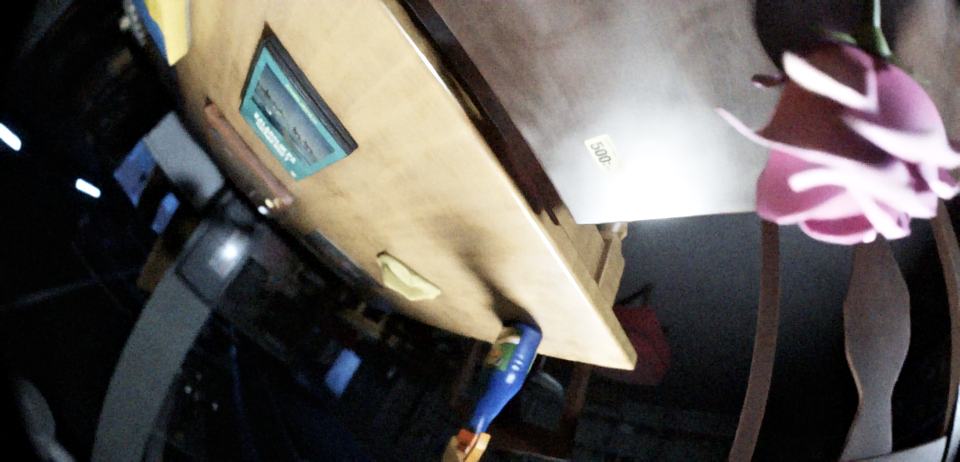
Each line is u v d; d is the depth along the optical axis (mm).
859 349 186
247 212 1540
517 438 666
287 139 301
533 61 154
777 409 1988
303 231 654
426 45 174
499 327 491
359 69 197
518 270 315
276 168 433
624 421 2960
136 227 5714
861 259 228
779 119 68
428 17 245
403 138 236
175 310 1154
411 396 6031
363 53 183
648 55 124
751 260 1053
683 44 111
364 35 171
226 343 2864
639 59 127
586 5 119
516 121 191
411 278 468
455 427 4391
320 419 7569
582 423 3462
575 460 3134
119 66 811
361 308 3232
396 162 266
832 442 1286
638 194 190
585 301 304
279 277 2860
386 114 223
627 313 1421
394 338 2464
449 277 417
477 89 286
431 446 4215
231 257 1344
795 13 69
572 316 343
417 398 6130
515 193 230
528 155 336
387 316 2611
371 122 238
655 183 177
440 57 182
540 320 393
